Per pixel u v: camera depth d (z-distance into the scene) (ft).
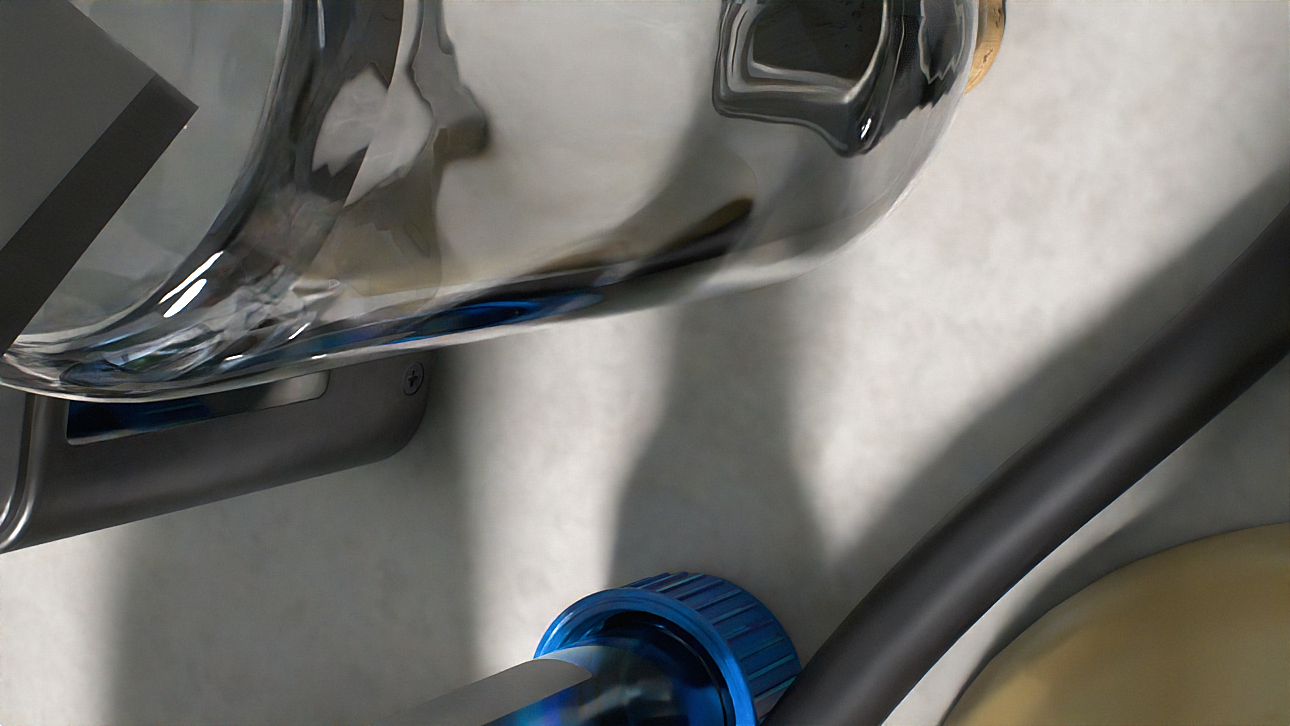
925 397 0.612
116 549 0.772
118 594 0.774
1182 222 0.571
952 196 0.602
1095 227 0.583
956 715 0.603
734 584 0.646
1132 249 0.578
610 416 0.664
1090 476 0.561
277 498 0.732
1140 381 0.553
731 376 0.642
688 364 0.649
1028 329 0.595
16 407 0.540
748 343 0.638
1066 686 0.566
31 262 0.174
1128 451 0.556
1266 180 0.558
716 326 0.643
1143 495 0.583
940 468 0.612
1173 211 0.571
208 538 0.750
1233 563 0.554
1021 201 0.592
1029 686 0.577
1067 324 0.589
